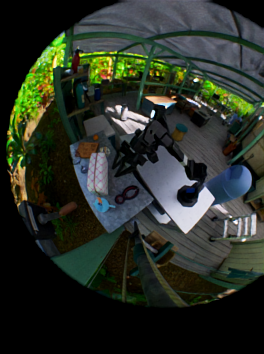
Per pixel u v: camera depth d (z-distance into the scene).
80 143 0.573
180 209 0.639
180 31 0.619
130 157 0.248
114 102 2.789
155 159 0.349
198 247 0.901
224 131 4.381
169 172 0.833
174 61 3.033
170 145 0.340
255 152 1.840
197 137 2.869
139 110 2.843
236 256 0.496
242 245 0.647
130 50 1.819
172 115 3.298
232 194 0.851
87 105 0.551
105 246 0.201
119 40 0.881
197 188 0.538
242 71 1.293
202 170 0.419
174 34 0.721
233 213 1.476
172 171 0.850
